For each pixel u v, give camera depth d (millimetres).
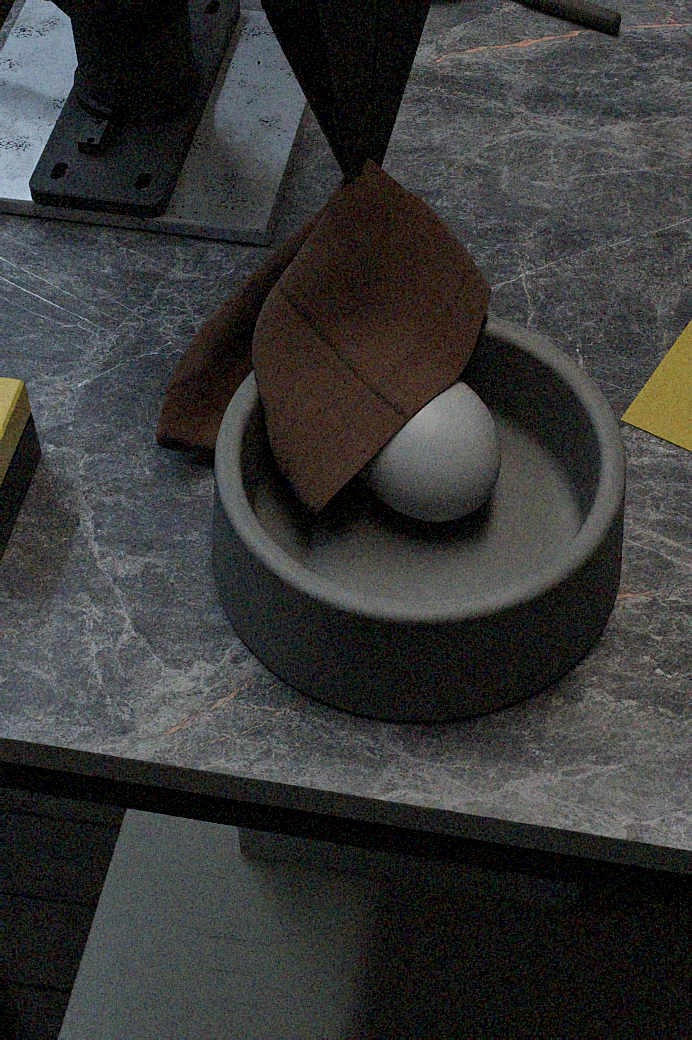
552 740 701
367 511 754
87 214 891
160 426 779
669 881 718
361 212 695
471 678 685
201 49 955
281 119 932
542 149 932
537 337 745
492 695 698
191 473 791
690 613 740
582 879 730
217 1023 1268
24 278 873
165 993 1283
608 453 704
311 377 723
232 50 971
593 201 906
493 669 685
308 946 1305
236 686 718
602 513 684
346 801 692
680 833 674
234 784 698
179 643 732
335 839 744
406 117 950
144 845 1359
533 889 1305
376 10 640
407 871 1321
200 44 958
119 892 1334
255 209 887
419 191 912
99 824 1632
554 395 745
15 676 722
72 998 1281
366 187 690
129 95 902
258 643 715
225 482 695
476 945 1305
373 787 688
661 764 694
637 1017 1268
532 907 1324
